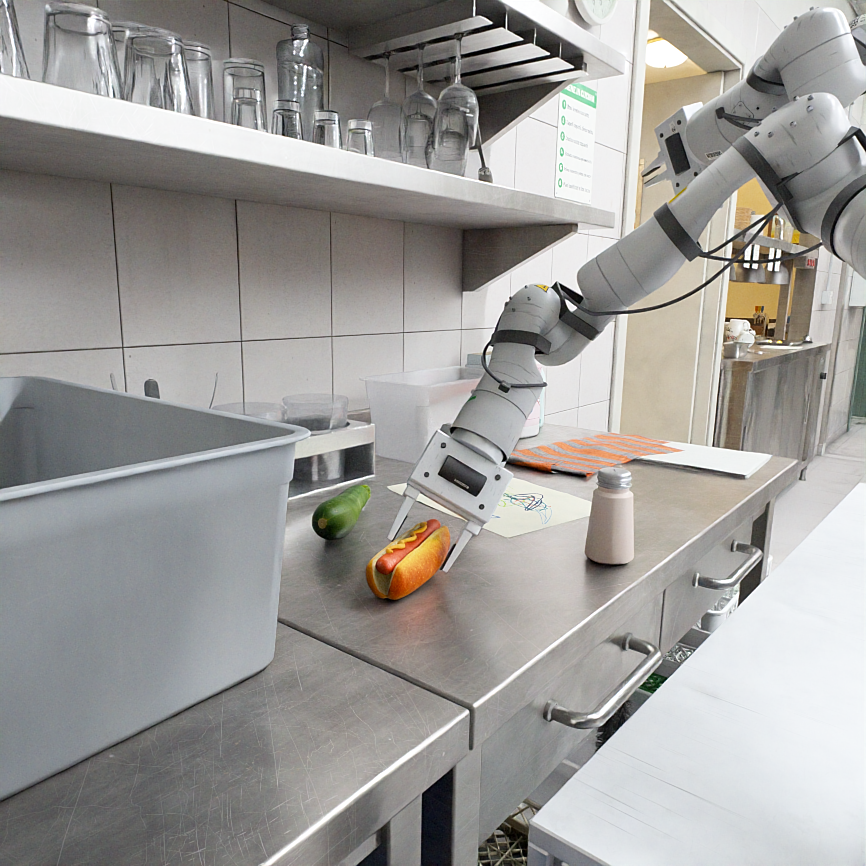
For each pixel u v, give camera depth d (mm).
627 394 3323
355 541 888
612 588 759
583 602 724
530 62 1261
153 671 492
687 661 640
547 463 1248
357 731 506
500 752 654
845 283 5147
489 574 791
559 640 645
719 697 584
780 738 531
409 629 660
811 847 426
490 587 757
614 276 775
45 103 607
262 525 542
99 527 436
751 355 3418
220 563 518
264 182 921
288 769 465
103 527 438
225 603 530
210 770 463
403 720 520
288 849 401
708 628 1653
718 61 2764
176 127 702
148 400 697
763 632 698
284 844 402
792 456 4247
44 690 432
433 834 616
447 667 594
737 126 822
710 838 432
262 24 1109
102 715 468
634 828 439
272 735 500
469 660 606
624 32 2042
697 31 2454
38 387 846
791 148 672
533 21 1158
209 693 536
